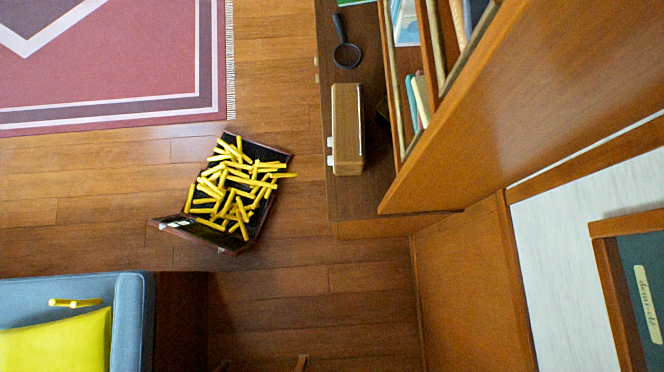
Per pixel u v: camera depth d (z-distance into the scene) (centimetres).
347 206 103.2
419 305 166.2
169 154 191.0
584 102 36.5
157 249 179.7
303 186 186.6
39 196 186.2
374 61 113.7
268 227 181.9
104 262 178.4
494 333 88.8
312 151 190.9
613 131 45.8
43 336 120.9
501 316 84.3
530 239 69.5
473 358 104.4
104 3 212.0
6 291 134.1
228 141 189.4
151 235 181.3
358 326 170.9
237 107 196.9
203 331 164.7
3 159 190.9
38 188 187.2
